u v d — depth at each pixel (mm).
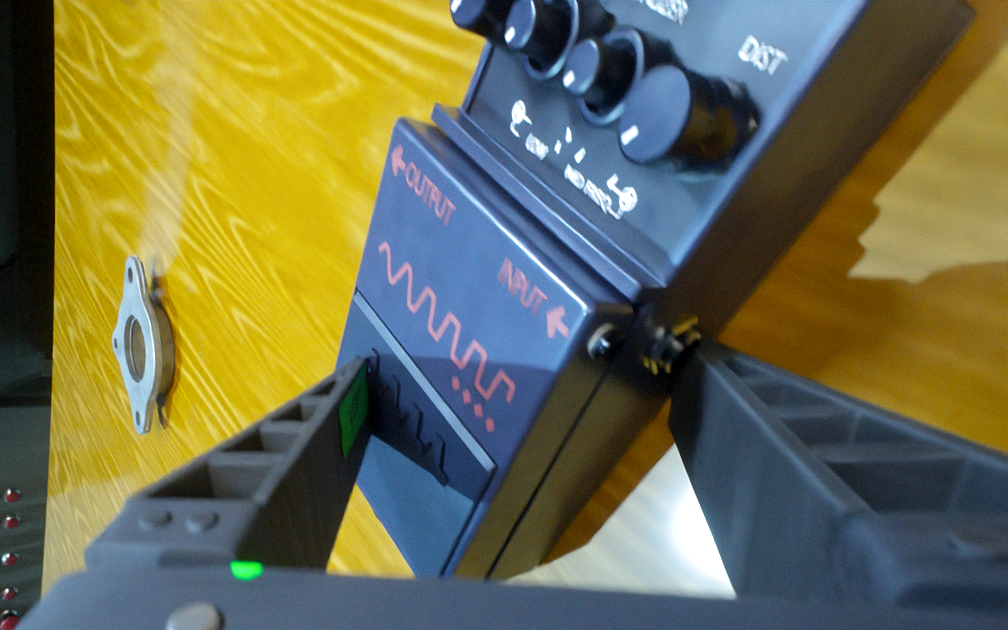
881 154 131
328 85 254
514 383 132
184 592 76
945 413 128
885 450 92
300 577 75
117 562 95
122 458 495
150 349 385
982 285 123
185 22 335
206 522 94
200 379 373
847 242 136
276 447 130
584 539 185
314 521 124
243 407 337
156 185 387
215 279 344
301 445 118
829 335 139
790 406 108
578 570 188
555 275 120
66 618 76
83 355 538
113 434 504
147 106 382
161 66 362
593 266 125
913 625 60
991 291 122
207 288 353
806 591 88
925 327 129
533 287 124
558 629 63
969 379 125
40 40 867
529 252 124
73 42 459
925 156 127
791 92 107
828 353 139
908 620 60
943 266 126
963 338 125
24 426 1196
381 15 228
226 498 119
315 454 124
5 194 811
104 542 94
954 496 91
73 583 82
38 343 1060
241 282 323
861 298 135
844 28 103
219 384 355
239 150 310
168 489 109
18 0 824
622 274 121
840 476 93
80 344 540
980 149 122
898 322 131
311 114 264
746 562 108
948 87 125
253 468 115
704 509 129
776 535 97
